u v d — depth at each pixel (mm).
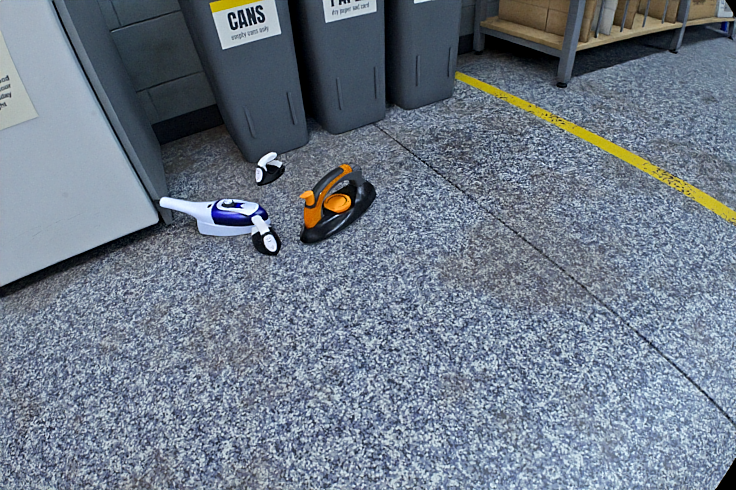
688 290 695
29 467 569
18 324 826
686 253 764
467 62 1719
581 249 812
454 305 745
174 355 728
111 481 555
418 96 1373
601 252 798
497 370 636
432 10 1184
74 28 685
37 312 850
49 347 768
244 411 631
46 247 875
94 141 797
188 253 947
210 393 662
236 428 610
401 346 692
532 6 1494
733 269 712
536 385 607
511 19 1623
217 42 963
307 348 710
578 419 556
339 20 1075
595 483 485
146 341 759
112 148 825
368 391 636
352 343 707
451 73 1375
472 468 528
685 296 686
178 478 556
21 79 658
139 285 882
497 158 1107
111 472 566
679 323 646
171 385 680
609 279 743
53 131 744
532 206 934
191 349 735
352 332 725
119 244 1007
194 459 577
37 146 743
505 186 1005
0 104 661
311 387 652
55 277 937
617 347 634
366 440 577
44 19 621
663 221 843
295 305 788
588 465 505
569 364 625
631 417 543
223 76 1028
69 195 835
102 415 643
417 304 756
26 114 698
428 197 1006
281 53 1063
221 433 606
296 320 760
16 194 773
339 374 664
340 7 1052
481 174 1056
